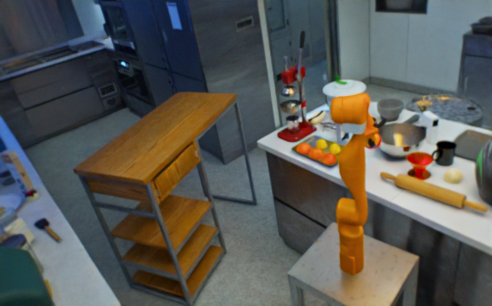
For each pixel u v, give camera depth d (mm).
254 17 3426
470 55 3217
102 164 2062
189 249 2426
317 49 5754
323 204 2082
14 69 4553
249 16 3385
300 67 2064
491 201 1483
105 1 4335
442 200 1553
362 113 1171
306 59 5676
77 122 5163
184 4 3030
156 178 1951
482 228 1425
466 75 3295
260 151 3843
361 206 1346
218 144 3644
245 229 2879
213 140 3693
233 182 3445
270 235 2780
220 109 2466
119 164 2031
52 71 4759
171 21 3320
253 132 3838
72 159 4364
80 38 5475
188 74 3503
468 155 1826
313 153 2004
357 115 1170
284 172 2251
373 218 1813
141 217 2435
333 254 1625
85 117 5181
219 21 3209
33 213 1872
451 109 2510
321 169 1924
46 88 4773
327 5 4159
